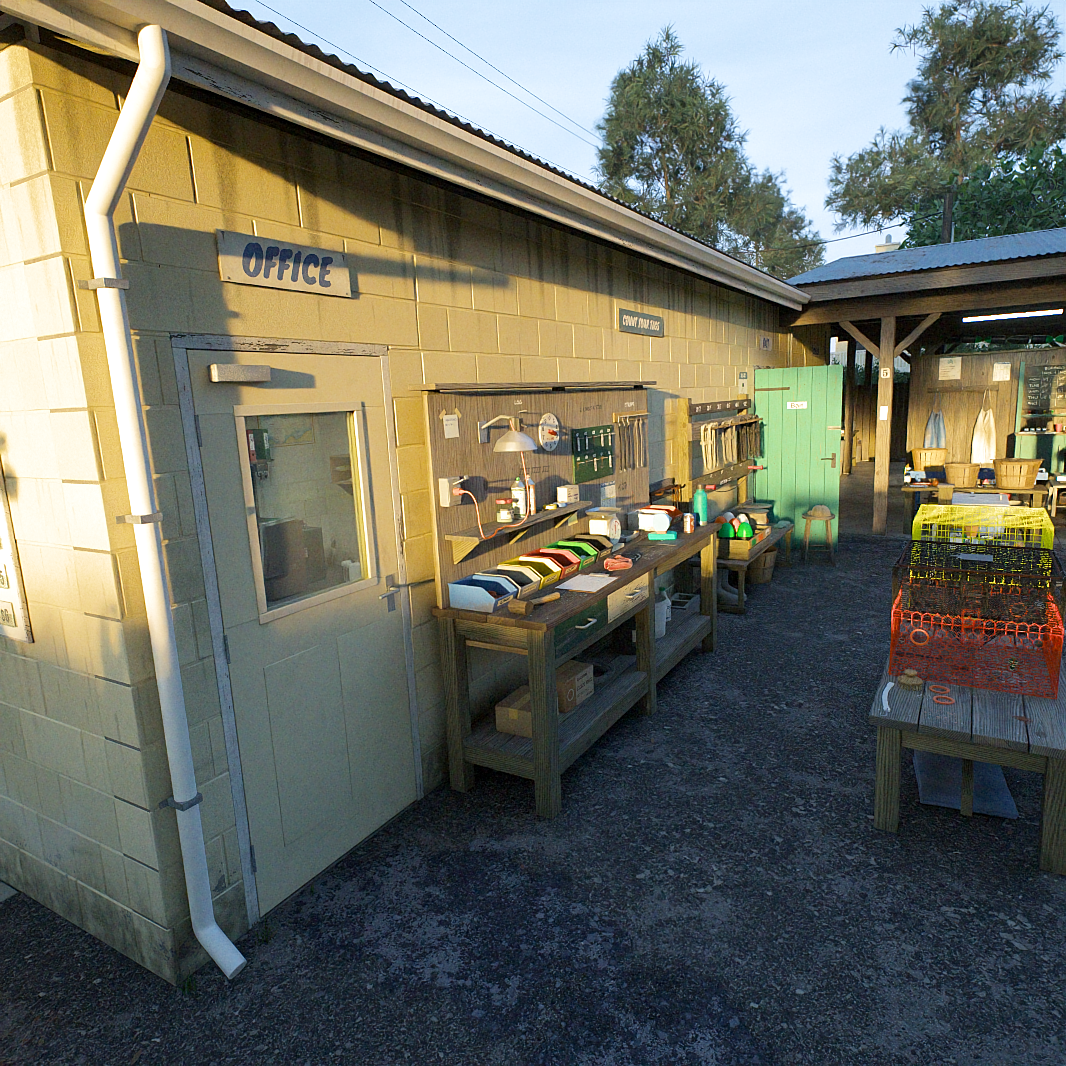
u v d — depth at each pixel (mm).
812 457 7733
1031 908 2493
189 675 2300
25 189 1948
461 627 3219
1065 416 10936
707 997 2182
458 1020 2142
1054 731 2682
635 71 21544
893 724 2831
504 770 3239
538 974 2295
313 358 2659
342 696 2872
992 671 3247
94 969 2413
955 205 18582
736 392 7361
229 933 2484
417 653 3253
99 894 2485
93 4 1604
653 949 2376
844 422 15642
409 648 3206
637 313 5104
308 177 2595
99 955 2474
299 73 2029
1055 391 10916
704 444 5865
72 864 2552
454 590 3188
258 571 2495
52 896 2685
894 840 2884
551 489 3965
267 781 2585
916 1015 2094
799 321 8591
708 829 3005
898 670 3220
